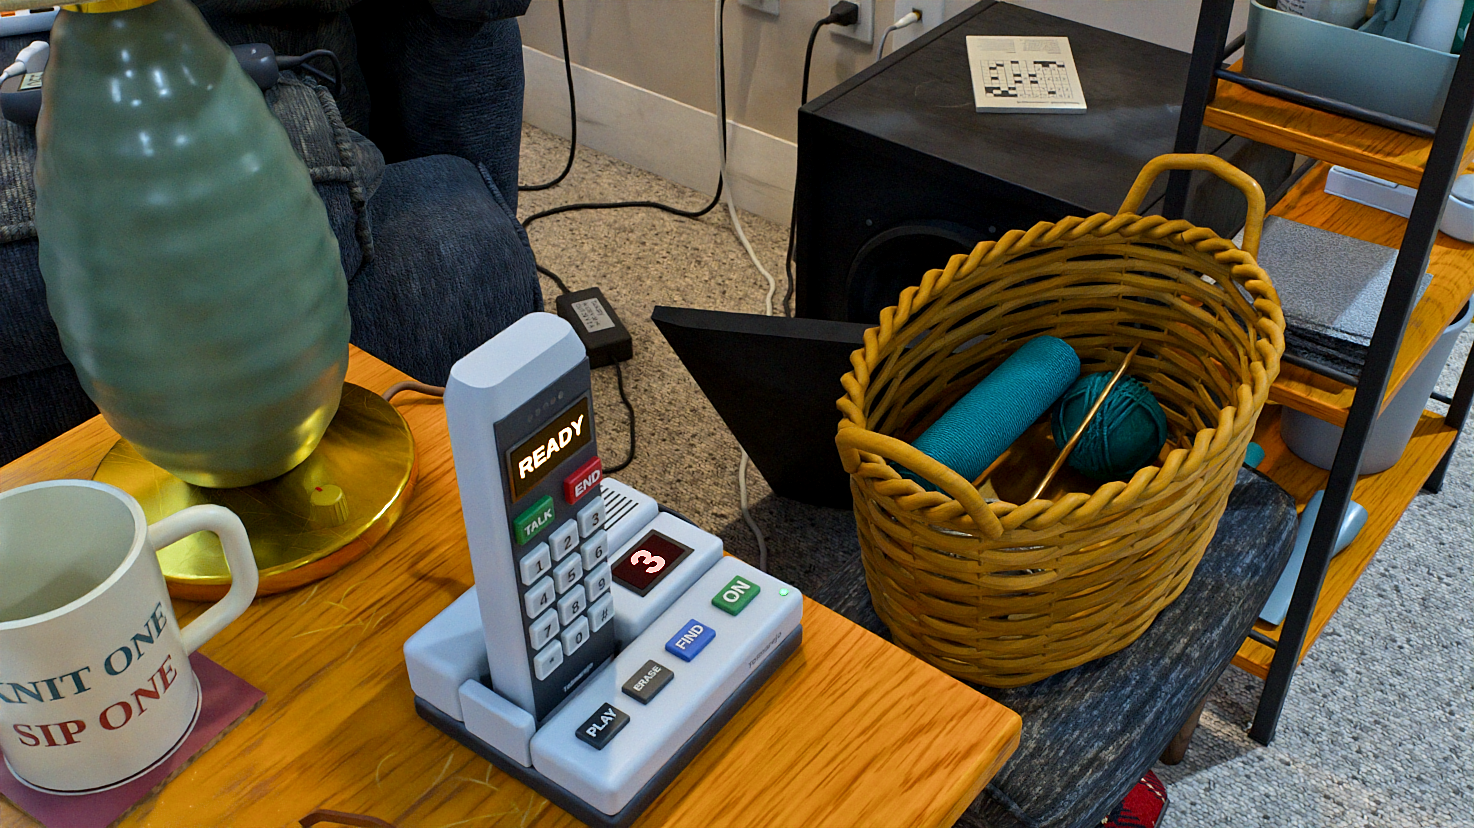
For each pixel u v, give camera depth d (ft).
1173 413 3.741
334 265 2.156
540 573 1.785
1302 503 4.881
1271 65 3.538
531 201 7.108
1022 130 4.592
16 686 1.800
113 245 1.932
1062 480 3.676
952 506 2.790
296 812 1.928
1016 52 4.988
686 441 5.651
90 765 1.914
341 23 3.707
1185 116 3.595
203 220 1.944
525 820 1.913
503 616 1.818
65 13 1.867
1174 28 5.209
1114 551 2.919
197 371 2.032
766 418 4.792
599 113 7.350
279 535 2.252
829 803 1.928
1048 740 3.128
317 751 2.007
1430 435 5.150
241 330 2.023
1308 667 4.708
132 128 1.882
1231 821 4.251
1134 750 3.202
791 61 6.434
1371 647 4.771
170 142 1.899
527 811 1.924
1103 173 4.370
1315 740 4.478
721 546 2.137
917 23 5.886
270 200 2.009
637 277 6.565
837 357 4.258
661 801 1.934
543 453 1.710
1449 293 4.139
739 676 2.000
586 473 1.787
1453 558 5.089
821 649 2.141
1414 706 4.576
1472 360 5.013
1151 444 3.540
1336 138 3.415
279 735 2.030
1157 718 3.252
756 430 4.903
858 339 4.150
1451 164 3.240
